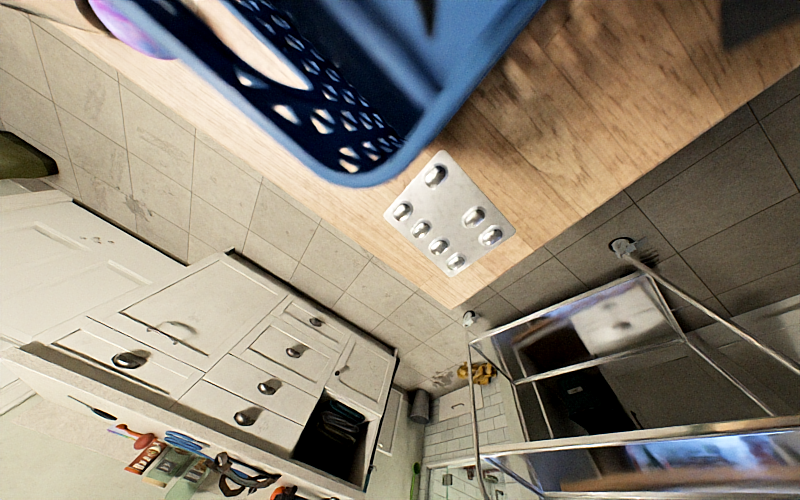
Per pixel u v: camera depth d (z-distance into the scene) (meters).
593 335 1.046
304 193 0.183
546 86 0.121
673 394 1.080
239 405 0.980
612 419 1.411
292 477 0.943
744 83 0.107
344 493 0.990
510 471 0.853
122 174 1.314
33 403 0.956
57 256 1.293
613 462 0.662
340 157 0.065
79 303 1.224
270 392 1.067
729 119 0.734
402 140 0.135
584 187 0.144
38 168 1.300
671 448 0.564
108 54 0.151
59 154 1.315
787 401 0.839
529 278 1.210
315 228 1.280
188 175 1.235
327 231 1.277
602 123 0.125
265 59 0.137
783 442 0.473
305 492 1.117
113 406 0.792
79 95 1.090
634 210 0.934
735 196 0.846
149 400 0.835
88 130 1.190
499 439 1.404
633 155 0.130
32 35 0.976
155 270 1.538
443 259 0.194
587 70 0.114
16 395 0.937
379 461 1.625
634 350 1.052
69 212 1.453
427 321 1.551
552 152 0.137
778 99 0.691
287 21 0.117
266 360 1.156
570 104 0.123
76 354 0.805
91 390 0.759
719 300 1.087
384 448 1.687
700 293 1.084
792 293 1.006
